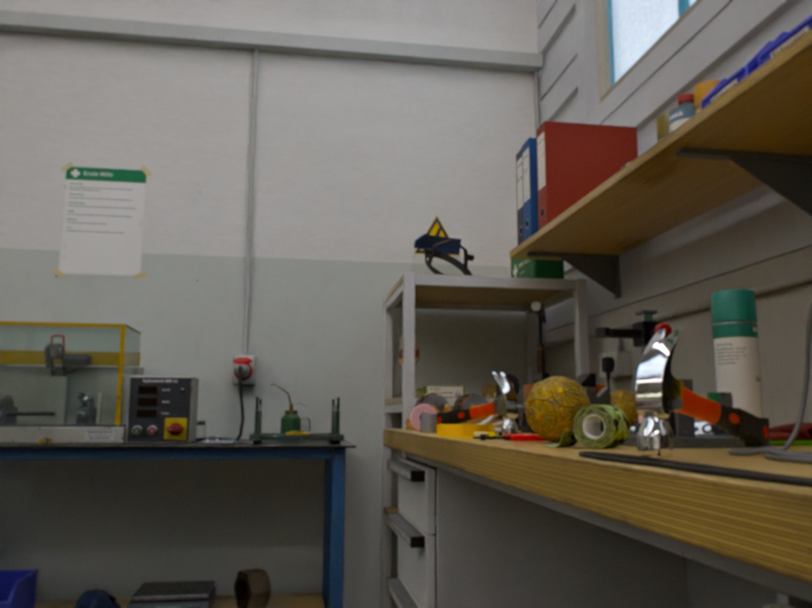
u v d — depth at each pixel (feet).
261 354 9.152
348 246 9.524
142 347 8.949
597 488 2.203
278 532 8.871
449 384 9.457
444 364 9.485
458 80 10.103
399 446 6.182
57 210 9.036
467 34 10.226
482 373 9.544
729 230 5.666
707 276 5.950
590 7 8.718
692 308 6.014
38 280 8.881
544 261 8.034
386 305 9.228
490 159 10.002
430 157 9.875
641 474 1.931
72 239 9.009
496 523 5.512
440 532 5.439
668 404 2.148
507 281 7.866
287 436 7.354
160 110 9.414
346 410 9.209
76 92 9.285
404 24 10.105
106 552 8.549
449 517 5.465
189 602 7.528
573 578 5.538
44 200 9.030
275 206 9.456
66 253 8.973
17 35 9.279
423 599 5.531
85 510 8.581
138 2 9.580
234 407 9.009
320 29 9.907
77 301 8.913
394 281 9.548
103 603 7.390
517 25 10.364
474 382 9.510
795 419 4.868
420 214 9.736
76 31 9.242
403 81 9.978
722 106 3.935
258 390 9.082
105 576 8.510
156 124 9.379
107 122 9.288
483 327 9.637
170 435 7.395
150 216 9.196
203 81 9.556
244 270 9.274
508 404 4.351
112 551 8.560
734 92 3.828
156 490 8.732
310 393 9.173
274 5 9.859
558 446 3.110
